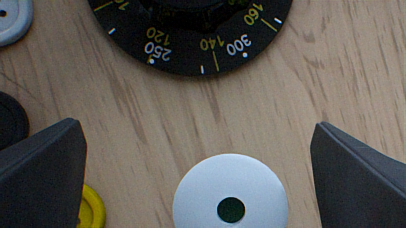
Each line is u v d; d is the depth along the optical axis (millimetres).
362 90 180
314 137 145
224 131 174
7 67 164
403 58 182
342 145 118
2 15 162
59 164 113
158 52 166
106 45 167
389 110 182
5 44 161
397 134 183
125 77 169
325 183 133
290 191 179
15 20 161
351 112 180
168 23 163
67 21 165
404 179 94
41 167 102
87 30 166
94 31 167
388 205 93
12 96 164
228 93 174
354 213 112
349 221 116
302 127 178
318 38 177
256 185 134
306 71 177
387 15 180
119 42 165
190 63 168
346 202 117
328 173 130
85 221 168
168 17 158
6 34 160
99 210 167
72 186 124
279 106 177
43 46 165
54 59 165
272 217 135
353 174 111
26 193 95
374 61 180
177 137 172
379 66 181
